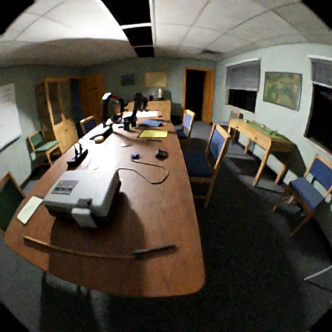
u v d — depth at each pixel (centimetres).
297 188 92.1
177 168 74.2
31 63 96.2
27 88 119.8
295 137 131.2
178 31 148.7
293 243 83.5
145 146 100.1
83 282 22.7
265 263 76.7
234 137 320.3
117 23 101.0
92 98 366.6
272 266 71.7
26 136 151.8
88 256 30.5
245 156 253.2
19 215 34.0
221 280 73.4
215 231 115.1
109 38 148.7
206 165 126.2
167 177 67.0
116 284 24.7
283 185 162.1
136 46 217.3
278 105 153.6
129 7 66.2
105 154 89.3
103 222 39.8
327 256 43.9
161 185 61.7
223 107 359.4
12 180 53.0
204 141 315.2
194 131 384.8
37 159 182.5
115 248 34.6
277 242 91.4
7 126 94.5
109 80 354.9
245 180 183.2
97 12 58.9
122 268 29.3
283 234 97.1
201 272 28.8
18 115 118.1
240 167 215.2
